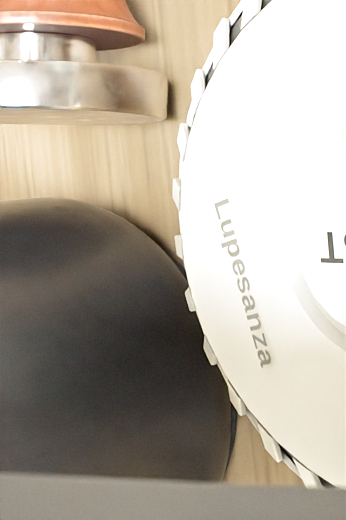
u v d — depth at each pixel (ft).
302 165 0.518
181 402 0.722
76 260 0.732
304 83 0.510
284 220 0.533
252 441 0.793
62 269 0.719
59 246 0.739
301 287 0.533
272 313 0.550
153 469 0.711
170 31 0.797
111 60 0.859
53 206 0.804
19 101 0.680
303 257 0.513
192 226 0.595
